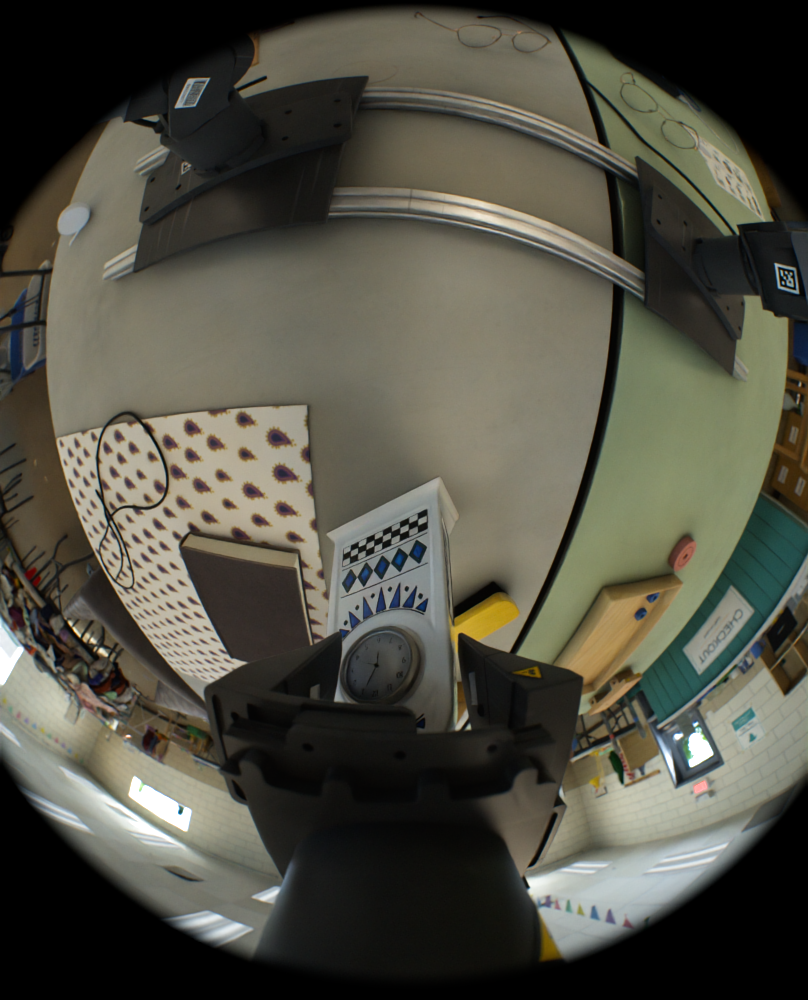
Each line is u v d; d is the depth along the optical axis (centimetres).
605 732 322.1
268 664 7.6
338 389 20.2
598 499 25.7
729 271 7.1
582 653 40.0
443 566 16.3
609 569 30.7
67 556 122.3
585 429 22.2
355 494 24.3
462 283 16.8
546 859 166.6
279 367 19.0
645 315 16.8
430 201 12.3
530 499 25.3
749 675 103.3
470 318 18.1
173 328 16.0
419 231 14.7
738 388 18.7
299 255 15.0
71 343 12.7
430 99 6.0
